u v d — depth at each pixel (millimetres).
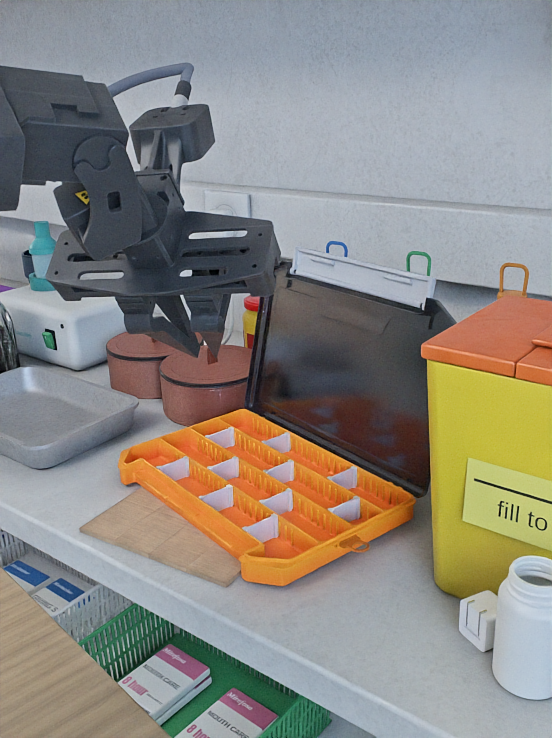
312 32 1014
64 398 1003
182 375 922
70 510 757
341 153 1043
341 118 1026
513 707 509
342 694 539
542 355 515
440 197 973
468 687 526
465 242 917
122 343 1041
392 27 944
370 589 627
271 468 767
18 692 563
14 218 1561
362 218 995
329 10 989
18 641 613
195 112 511
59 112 381
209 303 500
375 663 550
